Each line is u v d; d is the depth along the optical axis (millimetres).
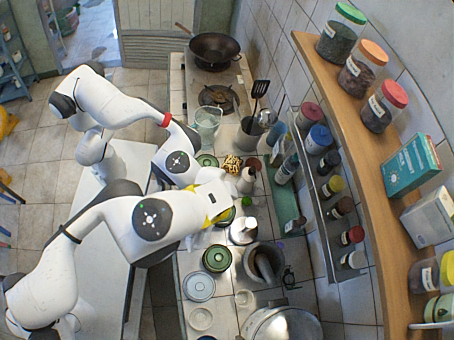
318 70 566
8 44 1472
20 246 1493
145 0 1718
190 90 1408
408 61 443
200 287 830
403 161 388
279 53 1186
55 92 600
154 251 414
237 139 1168
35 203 1681
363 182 437
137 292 1428
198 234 564
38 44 1826
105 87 614
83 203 1165
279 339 652
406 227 403
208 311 845
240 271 954
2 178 1664
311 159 833
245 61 1739
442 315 268
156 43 2180
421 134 347
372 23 531
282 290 939
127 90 2312
